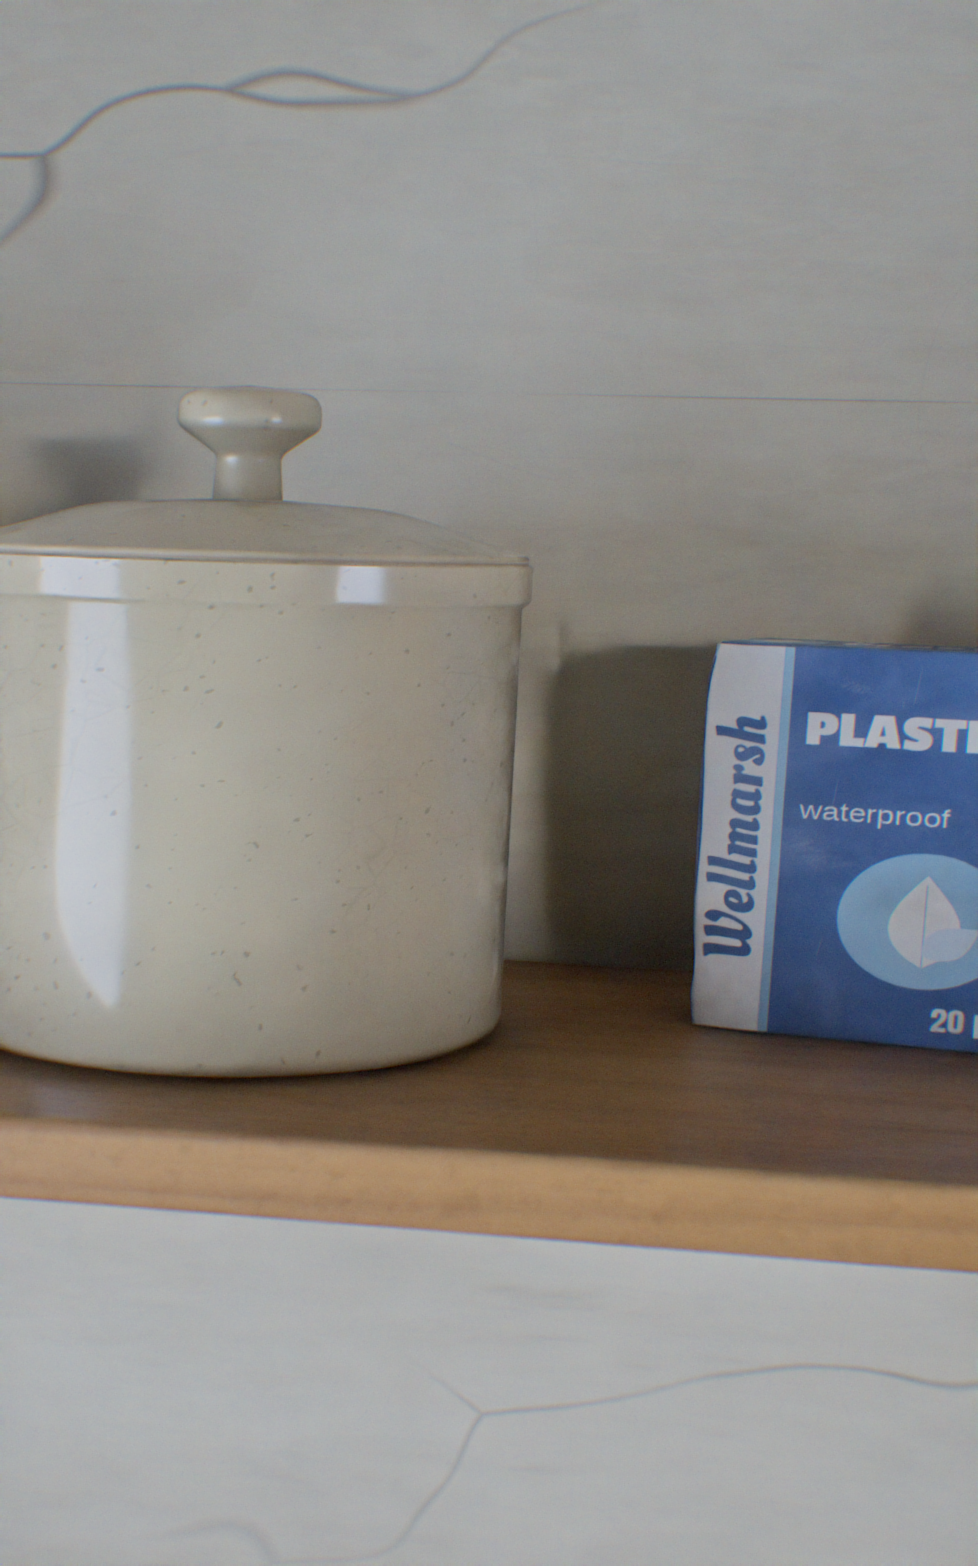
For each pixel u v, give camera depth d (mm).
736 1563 678
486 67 620
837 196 610
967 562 619
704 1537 679
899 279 611
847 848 547
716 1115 480
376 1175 450
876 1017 551
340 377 639
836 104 607
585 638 639
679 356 624
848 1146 459
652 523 631
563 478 633
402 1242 676
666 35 611
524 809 650
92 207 643
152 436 651
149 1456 698
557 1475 683
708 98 612
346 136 629
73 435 654
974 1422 658
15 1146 462
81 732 487
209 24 630
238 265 639
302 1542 697
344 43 626
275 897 488
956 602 622
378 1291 679
